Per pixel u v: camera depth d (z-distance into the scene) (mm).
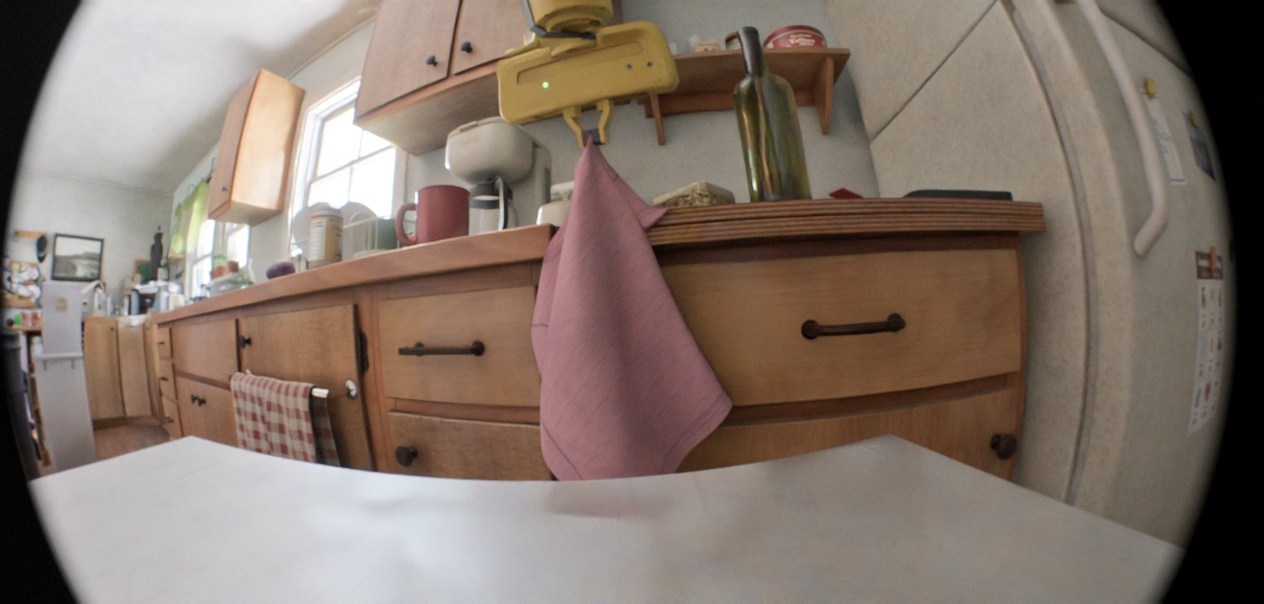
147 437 1328
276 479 106
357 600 55
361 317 495
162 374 851
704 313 384
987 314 307
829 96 793
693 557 80
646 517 103
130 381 1432
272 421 452
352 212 757
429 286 463
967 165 430
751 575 69
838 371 352
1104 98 142
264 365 558
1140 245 133
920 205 307
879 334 342
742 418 392
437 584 67
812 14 893
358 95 876
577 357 316
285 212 1382
